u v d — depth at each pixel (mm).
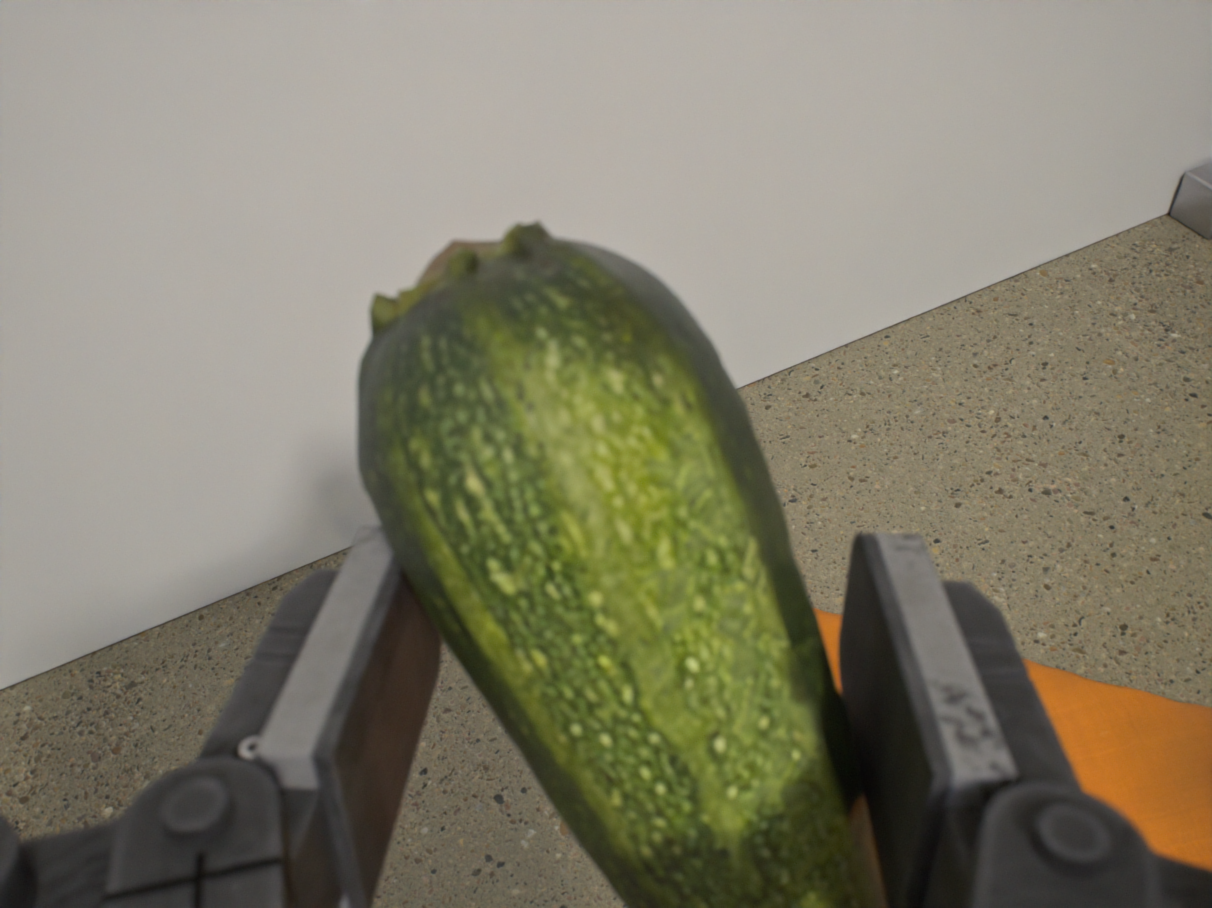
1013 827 71
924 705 83
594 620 84
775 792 92
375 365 90
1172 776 397
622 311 86
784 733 92
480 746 458
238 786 75
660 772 89
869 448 555
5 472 426
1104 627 462
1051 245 638
